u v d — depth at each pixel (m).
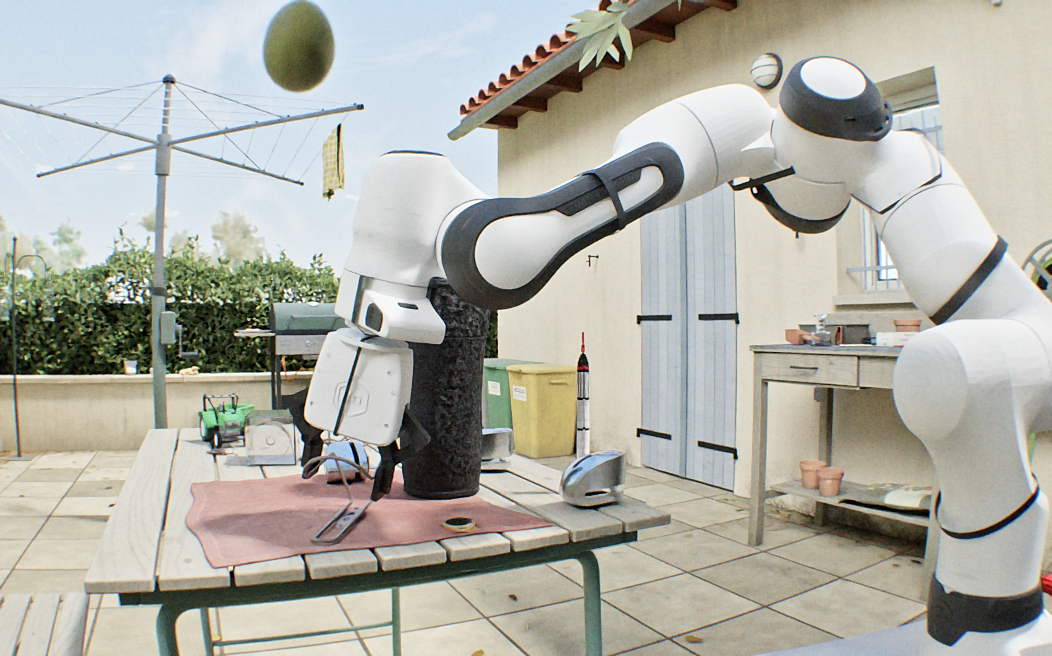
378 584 0.664
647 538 2.859
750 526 2.699
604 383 4.710
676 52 3.939
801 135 0.658
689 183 0.688
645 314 4.287
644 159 0.636
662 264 4.126
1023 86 2.042
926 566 1.931
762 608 2.047
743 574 2.365
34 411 4.319
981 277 0.553
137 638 1.732
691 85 3.830
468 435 0.820
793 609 2.010
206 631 1.286
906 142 0.642
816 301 3.056
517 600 2.207
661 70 4.079
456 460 0.812
